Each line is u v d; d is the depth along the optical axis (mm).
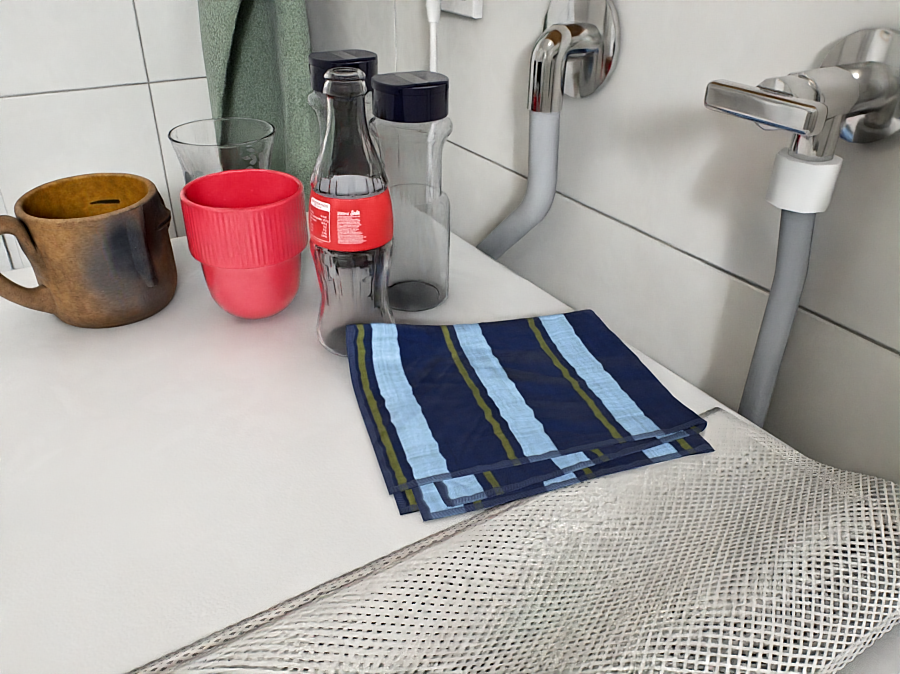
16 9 823
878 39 362
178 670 286
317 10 905
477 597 315
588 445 401
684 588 325
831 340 434
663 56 483
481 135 681
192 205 466
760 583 301
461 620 310
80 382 453
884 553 318
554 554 337
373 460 396
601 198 568
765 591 297
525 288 572
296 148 869
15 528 350
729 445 409
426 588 319
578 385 452
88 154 927
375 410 429
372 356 463
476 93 670
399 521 358
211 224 466
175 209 1016
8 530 348
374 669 285
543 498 369
